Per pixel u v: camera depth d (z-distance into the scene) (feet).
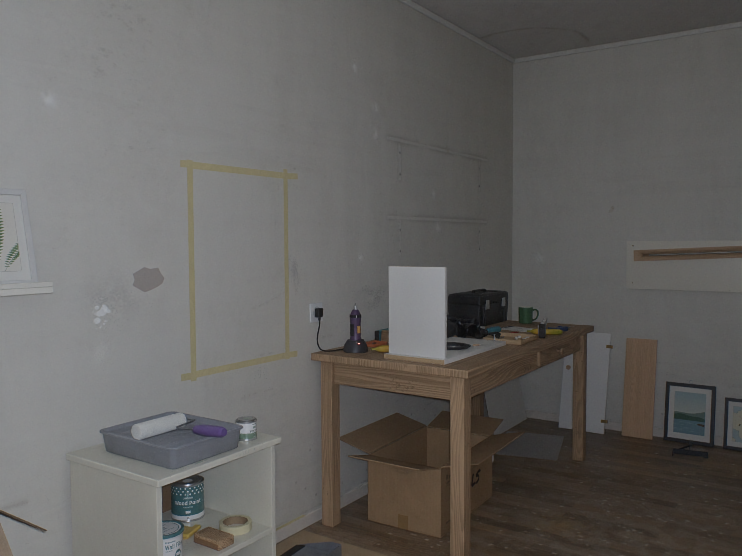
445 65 12.890
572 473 11.913
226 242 8.367
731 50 13.080
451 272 13.296
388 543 9.189
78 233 6.730
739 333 13.219
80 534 6.575
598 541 9.216
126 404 7.236
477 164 14.138
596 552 8.892
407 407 12.039
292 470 9.501
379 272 11.194
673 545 9.084
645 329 14.195
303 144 9.526
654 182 13.967
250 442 6.924
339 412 9.771
